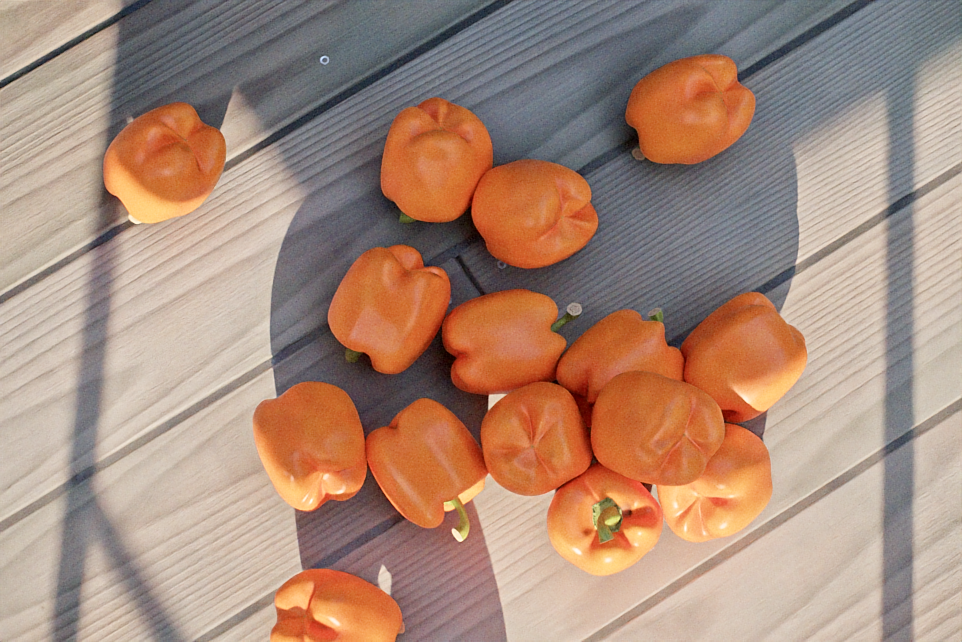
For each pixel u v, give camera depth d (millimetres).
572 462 1274
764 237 1414
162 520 1369
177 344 1397
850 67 1444
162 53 1447
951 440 1380
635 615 1356
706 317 1401
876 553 1362
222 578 1360
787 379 1323
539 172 1341
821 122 1434
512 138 1431
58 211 1420
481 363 1319
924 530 1366
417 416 1310
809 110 1436
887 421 1383
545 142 1431
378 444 1312
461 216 1418
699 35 1449
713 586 1357
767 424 1383
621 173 1425
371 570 1360
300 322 1400
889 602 1354
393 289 1319
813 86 1440
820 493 1375
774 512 1369
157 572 1361
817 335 1398
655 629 1351
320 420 1299
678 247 1413
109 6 1456
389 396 1388
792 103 1437
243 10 1455
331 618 1265
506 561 1362
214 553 1363
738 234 1415
